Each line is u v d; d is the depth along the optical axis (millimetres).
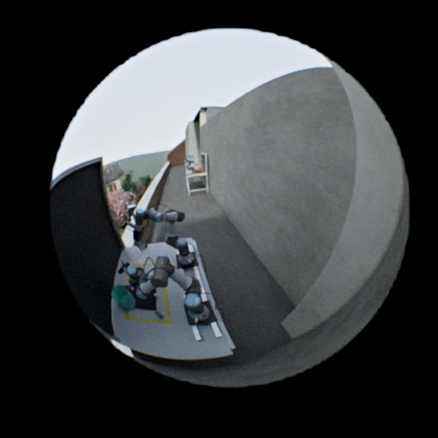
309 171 1032
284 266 1558
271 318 1224
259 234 2101
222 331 580
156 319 582
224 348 449
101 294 453
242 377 99
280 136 1263
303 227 1212
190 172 4938
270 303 1446
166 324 566
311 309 705
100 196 850
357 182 411
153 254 1200
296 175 1198
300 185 1175
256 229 2173
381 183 261
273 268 1812
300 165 1118
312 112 767
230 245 2604
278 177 1468
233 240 2739
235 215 2979
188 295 613
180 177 7899
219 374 180
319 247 1019
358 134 313
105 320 271
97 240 699
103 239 811
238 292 1663
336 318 310
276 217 1630
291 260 1422
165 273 538
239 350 818
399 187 129
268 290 1653
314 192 1025
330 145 742
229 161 2793
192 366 502
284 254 1547
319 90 558
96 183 765
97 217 766
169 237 1063
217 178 3872
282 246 1575
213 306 767
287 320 995
